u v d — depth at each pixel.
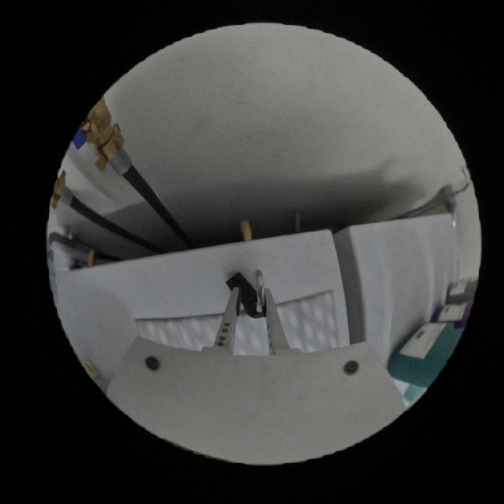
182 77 0.109
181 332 0.199
